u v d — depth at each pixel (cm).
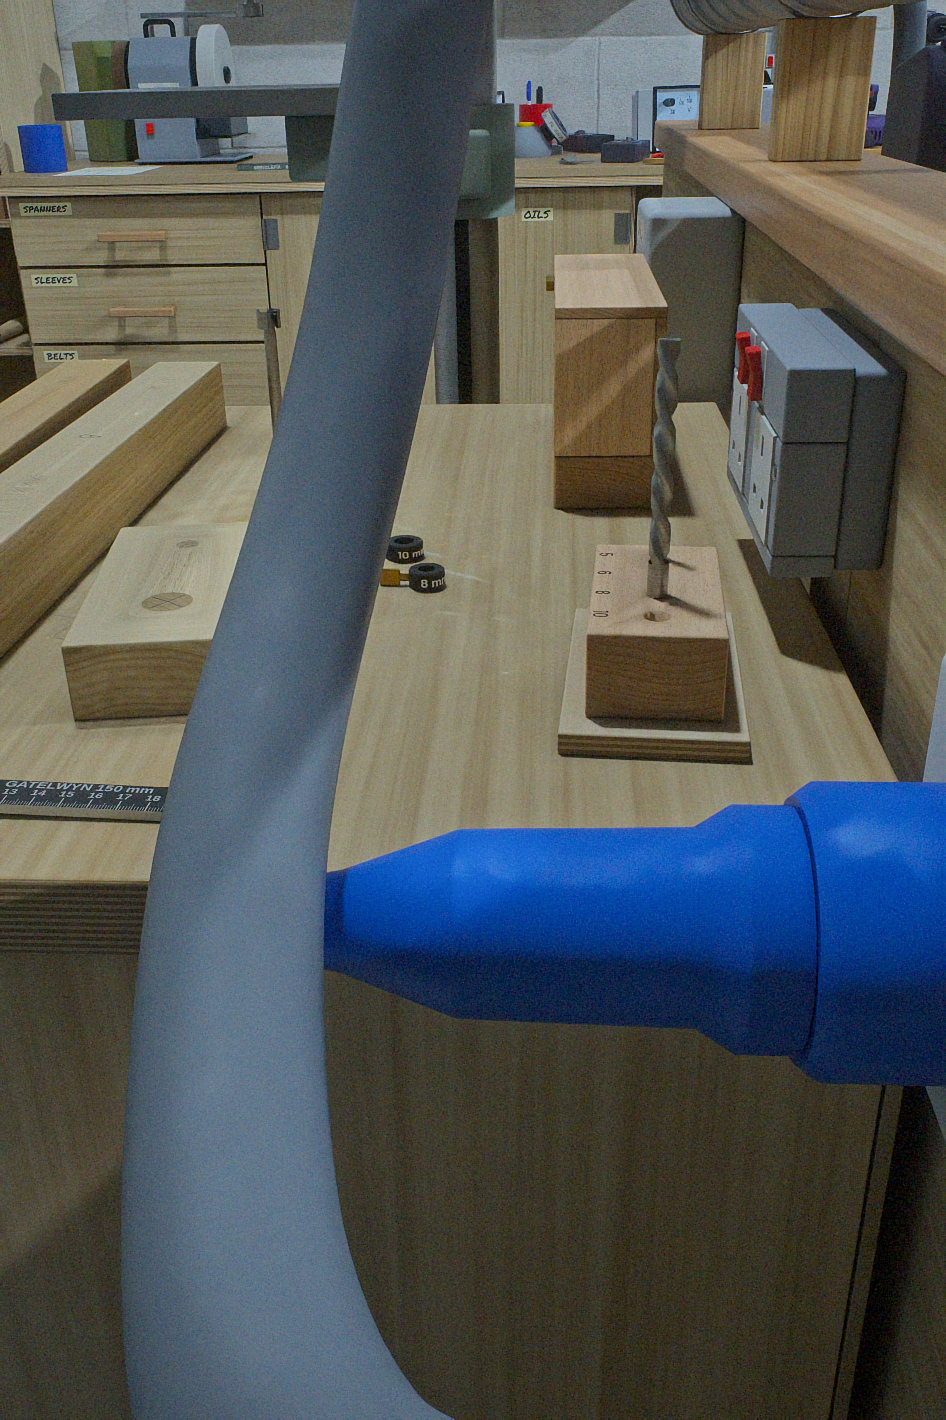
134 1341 17.3
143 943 23.5
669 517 69.8
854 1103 43.7
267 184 258.4
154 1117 20.1
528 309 269.1
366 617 29.9
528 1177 46.2
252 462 81.4
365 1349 15.8
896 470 50.3
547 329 270.7
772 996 24.4
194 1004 21.4
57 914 40.2
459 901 25.3
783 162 87.1
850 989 23.7
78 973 43.2
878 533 51.6
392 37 30.7
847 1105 43.8
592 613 46.7
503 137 122.8
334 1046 43.9
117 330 276.2
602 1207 46.6
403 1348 50.7
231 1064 20.5
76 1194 47.9
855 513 51.2
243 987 21.6
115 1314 50.8
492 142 122.1
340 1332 16.1
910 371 48.4
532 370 274.7
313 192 261.3
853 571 57.2
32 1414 54.0
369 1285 49.2
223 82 285.0
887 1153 44.6
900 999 23.7
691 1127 44.6
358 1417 13.7
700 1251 47.3
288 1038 21.3
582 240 262.3
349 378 30.7
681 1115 44.4
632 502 71.0
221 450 84.2
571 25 299.9
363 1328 16.8
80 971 43.1
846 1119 44.0
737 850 25.1
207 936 22.4
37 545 58.2
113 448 68.1
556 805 42.9
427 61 30.8
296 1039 21.5
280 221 264.2
